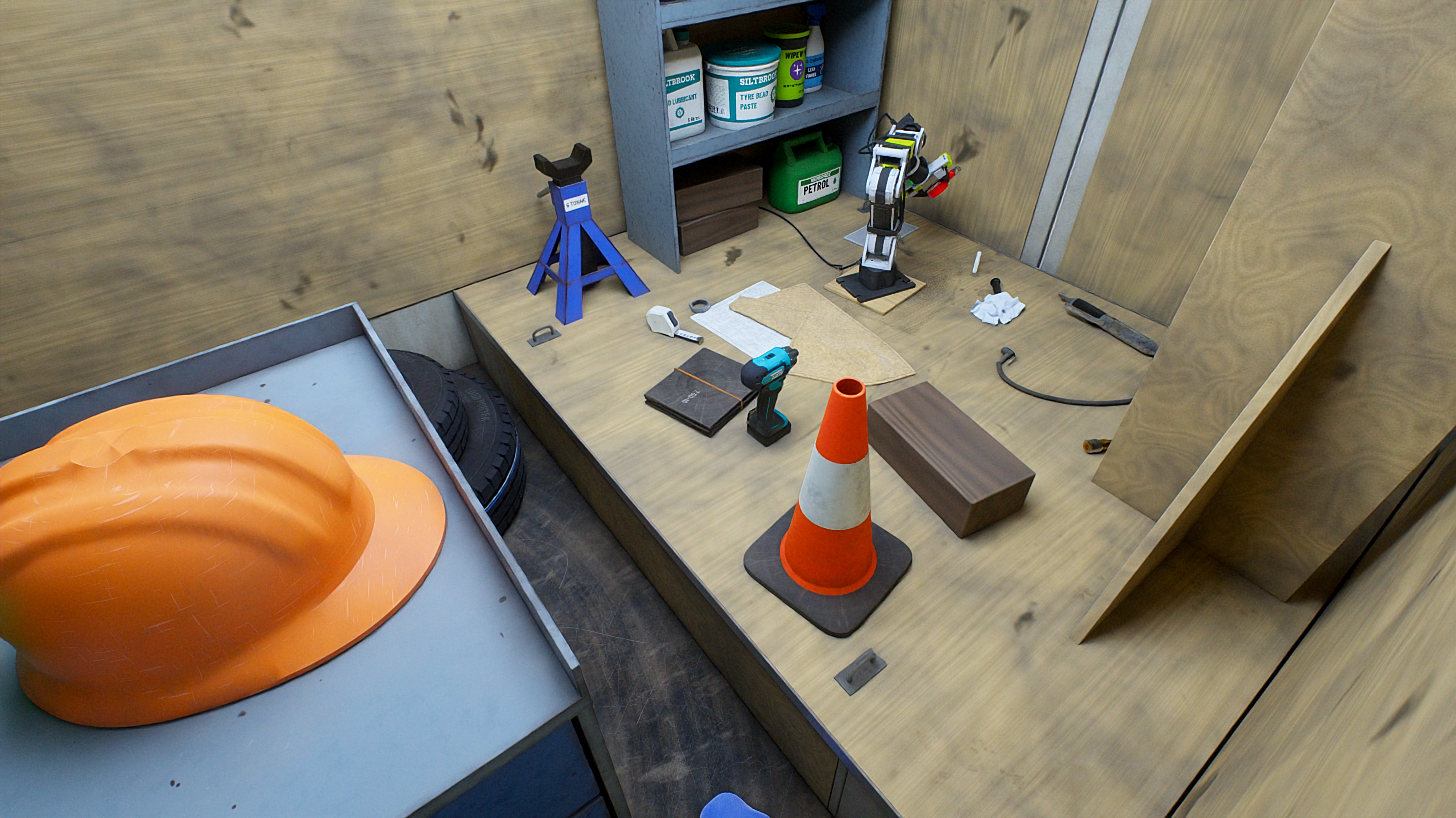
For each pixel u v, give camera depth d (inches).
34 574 14.76
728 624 43.62
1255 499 41.45
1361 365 34.31
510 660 17.58
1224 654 40.24
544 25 65.02
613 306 70.86
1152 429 45.02
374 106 60.19
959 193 80.44
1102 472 49.64
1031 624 42.02
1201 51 55.57
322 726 16.40
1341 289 32.66
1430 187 29.62
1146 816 33.88
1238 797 24.43
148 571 15.19
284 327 27.05
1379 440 35.03
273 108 55.78
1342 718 19.44
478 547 20.36
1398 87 29.14
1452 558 21.81
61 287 53.87
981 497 44.83
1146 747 36.37
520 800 18.01
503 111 67.38
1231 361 39.24
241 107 54.45
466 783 15.59
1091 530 47.38
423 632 18.25
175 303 59.13
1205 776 34.04
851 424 35.87
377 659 17.69
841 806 41.05
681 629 53.55
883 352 63.37
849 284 71.57
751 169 77.79
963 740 36.87
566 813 20.17
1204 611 42.41
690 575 45.94
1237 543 43.56
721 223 79.50
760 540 46.45
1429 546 28.58
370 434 24.29
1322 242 33.50
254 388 26.48
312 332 27.81
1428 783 9.74
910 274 74.31
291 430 18.49
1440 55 27.78
